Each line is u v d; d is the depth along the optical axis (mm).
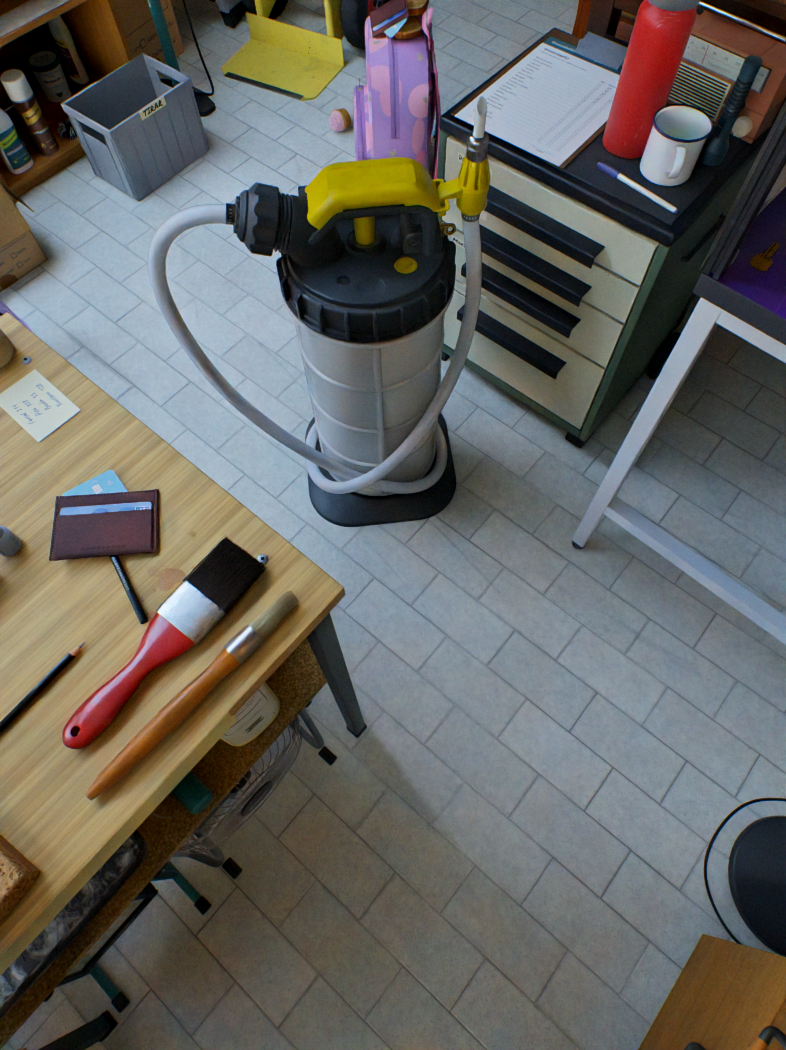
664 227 1026
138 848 768
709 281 783
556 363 1377
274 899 1177
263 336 1740
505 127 1124
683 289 1357
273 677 918
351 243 997
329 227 935
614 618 1394
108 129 1966
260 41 2313
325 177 917
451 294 1043
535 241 1206
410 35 1574
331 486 1366
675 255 1104
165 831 835
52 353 762
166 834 833
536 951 1138
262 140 2087
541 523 1493
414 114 1630
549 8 2388
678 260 1147
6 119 1850
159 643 596
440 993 1114
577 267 1184
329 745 1290
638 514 1260
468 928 1154
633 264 1102
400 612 1406
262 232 926
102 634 616
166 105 1857
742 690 1326
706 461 1558
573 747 1283
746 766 1264
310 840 1218
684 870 1189
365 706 1322
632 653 1361
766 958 889
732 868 1174
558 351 1371
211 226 1922
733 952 972
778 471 1544
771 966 868
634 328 1201
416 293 979
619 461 1148
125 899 803
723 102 1083
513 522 1495
